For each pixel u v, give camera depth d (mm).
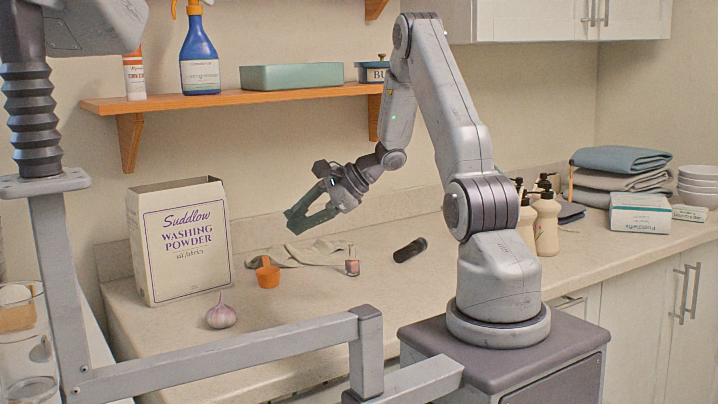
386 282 1294
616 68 2102
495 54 1885
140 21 448
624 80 2083
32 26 393
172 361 480
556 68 2050
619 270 1373
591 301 1421
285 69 1284
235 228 1496
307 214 1601
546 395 646
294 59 1519
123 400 763
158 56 1338
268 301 1215
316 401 1033
